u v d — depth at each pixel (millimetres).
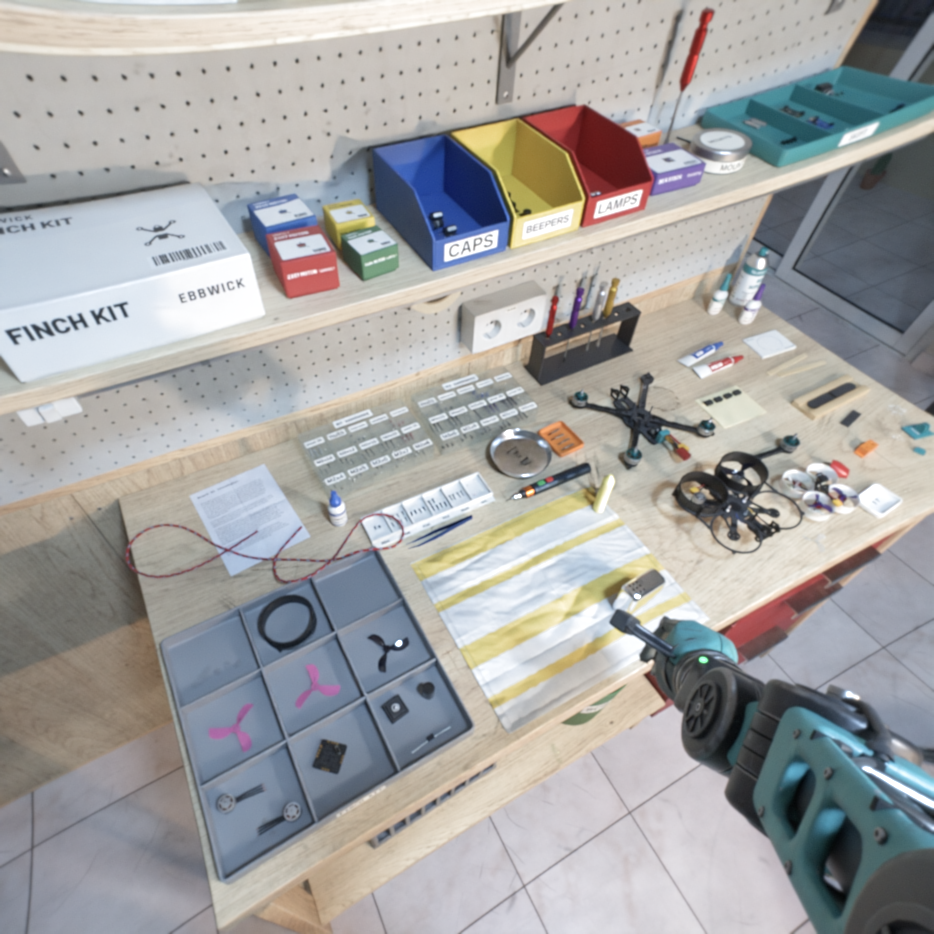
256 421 997
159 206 651
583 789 1508
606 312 1148
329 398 1038
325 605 834
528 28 771
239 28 466
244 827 686
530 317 1089
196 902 1358
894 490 1021
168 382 870
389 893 1369
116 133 643
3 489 869
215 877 661
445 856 1413
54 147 631
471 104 800
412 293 711
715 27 909
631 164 820
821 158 927
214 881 659
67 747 1415
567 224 779
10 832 1446
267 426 1014
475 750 743
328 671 797
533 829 1451
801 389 1175
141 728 1518
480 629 840
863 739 339
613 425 1103
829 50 1055
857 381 1192
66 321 560
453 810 1293
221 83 655
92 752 1484
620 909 1365
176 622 840
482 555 917
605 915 1357
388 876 1219
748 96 1030
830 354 1243
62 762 1450
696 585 896
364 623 835
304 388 996
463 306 1030
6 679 1153
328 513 961
